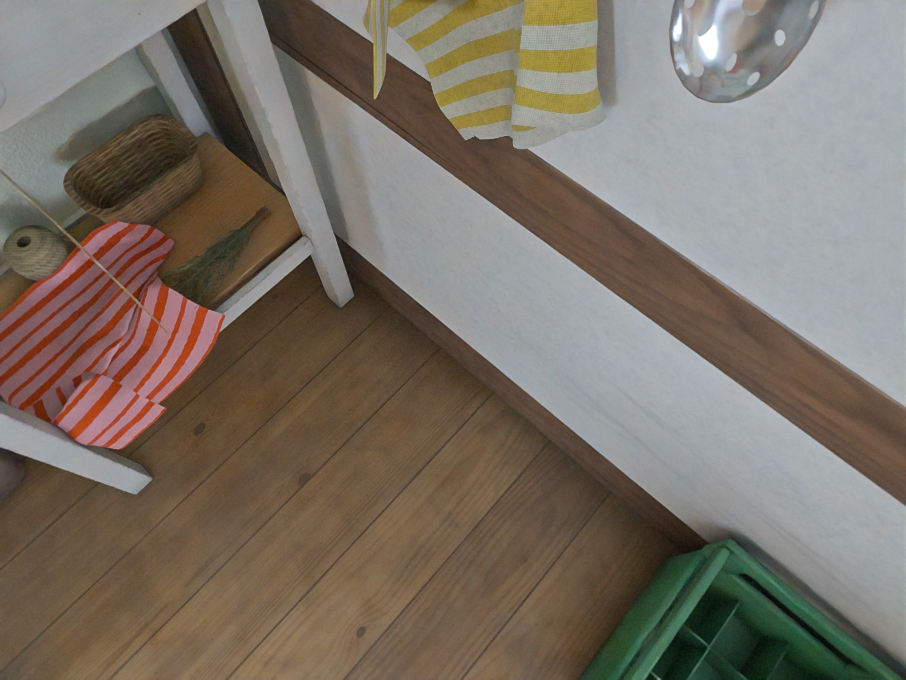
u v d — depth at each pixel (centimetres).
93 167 99.9
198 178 105.2
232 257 101.9
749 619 97.2
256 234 103.7
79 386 90.2
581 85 40.9
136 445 114.5
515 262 74.1
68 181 96.9
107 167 101.6
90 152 106.6
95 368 92.9
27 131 96.3
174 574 105.3
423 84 60.8
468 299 93.4
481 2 47.4
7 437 77.7
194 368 98.8
